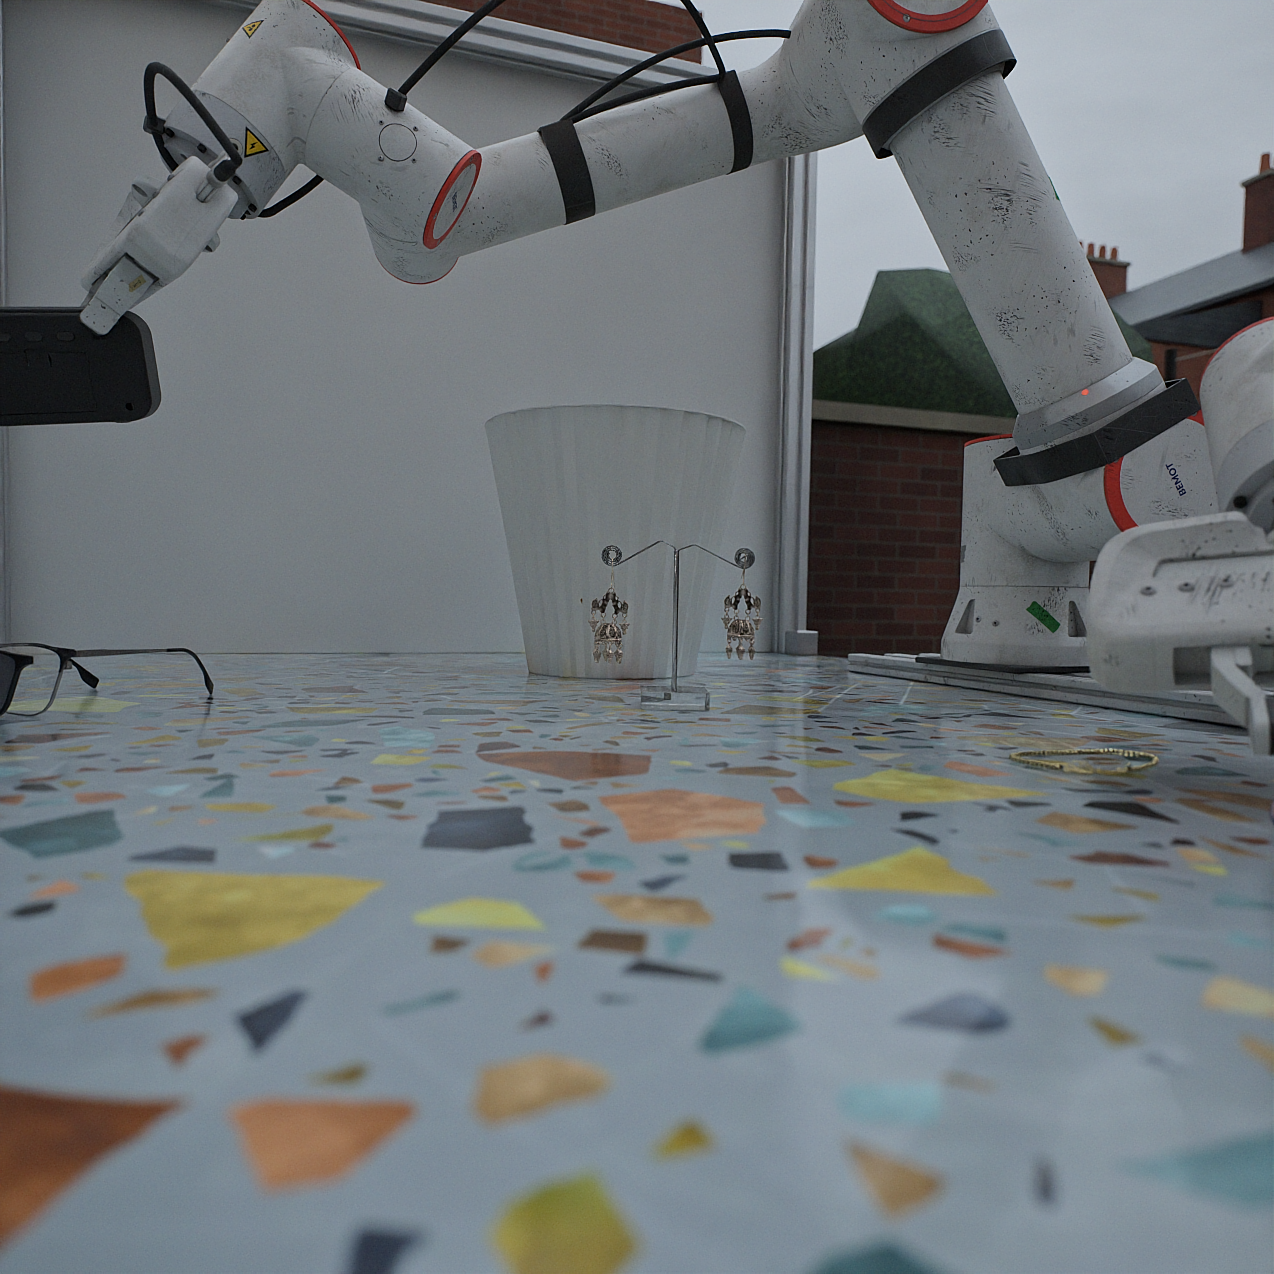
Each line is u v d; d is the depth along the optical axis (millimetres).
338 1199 123
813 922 233
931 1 662
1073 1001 189
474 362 1300
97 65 1134
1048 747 529
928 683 944
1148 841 320
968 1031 175
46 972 194
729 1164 132
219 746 482
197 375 1185
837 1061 162
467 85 1280
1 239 1096
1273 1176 132
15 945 208
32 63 1111
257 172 654
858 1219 121
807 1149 136
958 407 5081
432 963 202
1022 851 304
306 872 267
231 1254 112
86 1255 112
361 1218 119
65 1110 143
